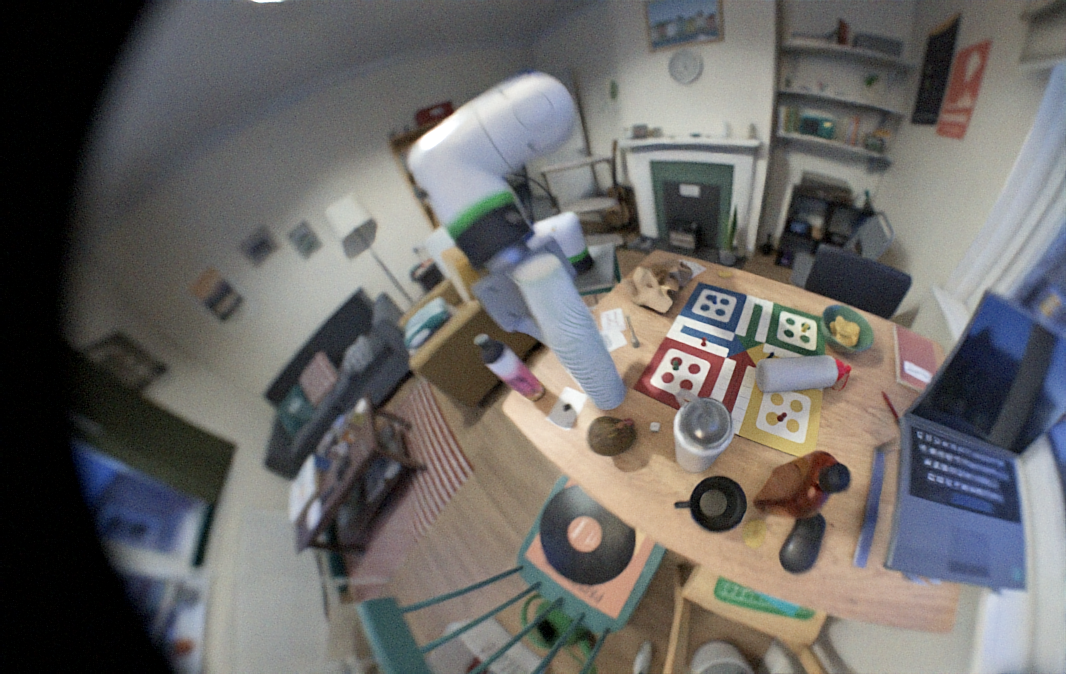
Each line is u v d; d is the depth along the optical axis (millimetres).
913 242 733
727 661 280
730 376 477
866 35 509
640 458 381
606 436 339
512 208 246
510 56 1520
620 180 2600
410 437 1046
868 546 194
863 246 891
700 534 280
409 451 974
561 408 462
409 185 1277
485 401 1269
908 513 140
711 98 1268
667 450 388
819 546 209
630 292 683
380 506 665
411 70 849
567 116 212
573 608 323
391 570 420
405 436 1047
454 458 984
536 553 424
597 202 2069
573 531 477
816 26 699
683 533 284
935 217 557
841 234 1644
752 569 227
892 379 397
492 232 225
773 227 2032
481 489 880
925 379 358
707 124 1429
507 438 1097
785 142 1452
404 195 1396
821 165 1410
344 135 669
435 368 872
